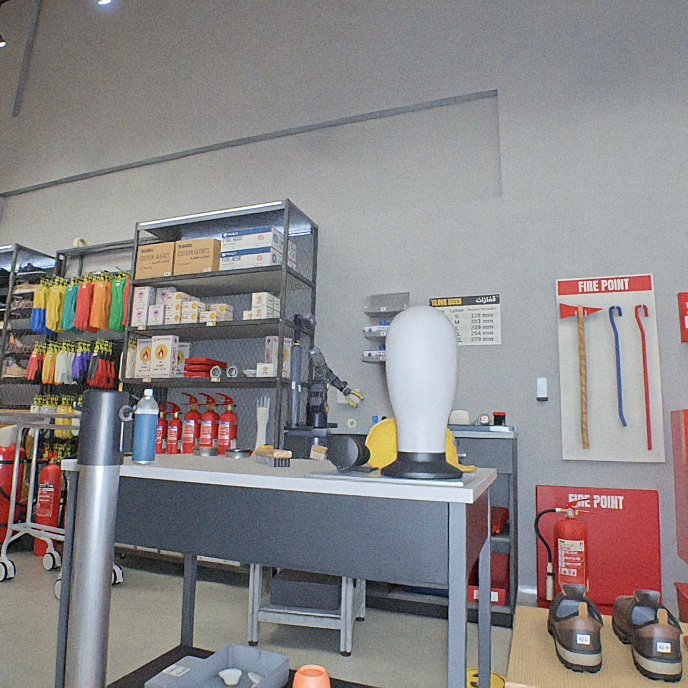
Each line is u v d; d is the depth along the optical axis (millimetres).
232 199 3908
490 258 3063
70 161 4560
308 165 3711
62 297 3962
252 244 3149
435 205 3314
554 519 2682
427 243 3220
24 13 5267
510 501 2363
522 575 2726
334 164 3634
